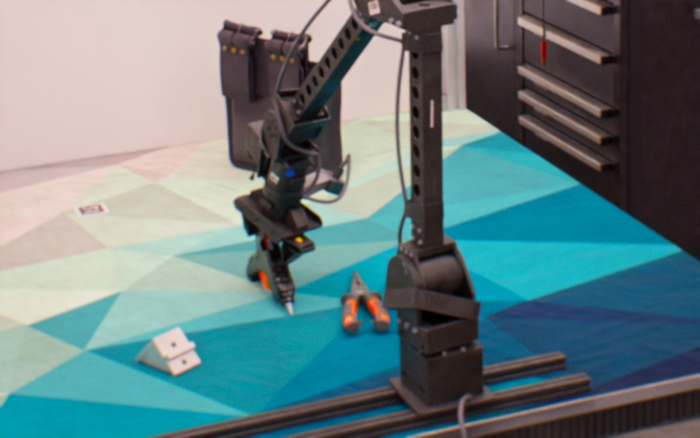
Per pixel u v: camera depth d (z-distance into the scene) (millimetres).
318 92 2511
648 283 2753
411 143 2304
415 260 2306
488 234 2969
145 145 3453
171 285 2793
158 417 2360
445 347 2313
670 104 4491
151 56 3418
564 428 2344
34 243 2987
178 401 2403
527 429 2325
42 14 3320
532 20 4815
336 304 2703
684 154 4541
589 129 4558
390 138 3483
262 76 3238
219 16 3454
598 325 2606
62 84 3363
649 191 4522
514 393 2355
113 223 3068
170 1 3409
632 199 4503
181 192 3211
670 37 4448
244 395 2415
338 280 2794
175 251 2932
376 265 2850
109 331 2631
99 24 3366
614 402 2375
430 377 2301
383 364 2496
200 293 2759
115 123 3420
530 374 2445
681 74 4485
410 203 2322
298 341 2577
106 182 3276
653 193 4528
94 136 3409
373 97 3618
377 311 2615
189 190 3220
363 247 2926
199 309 2699
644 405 2389
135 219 3083
